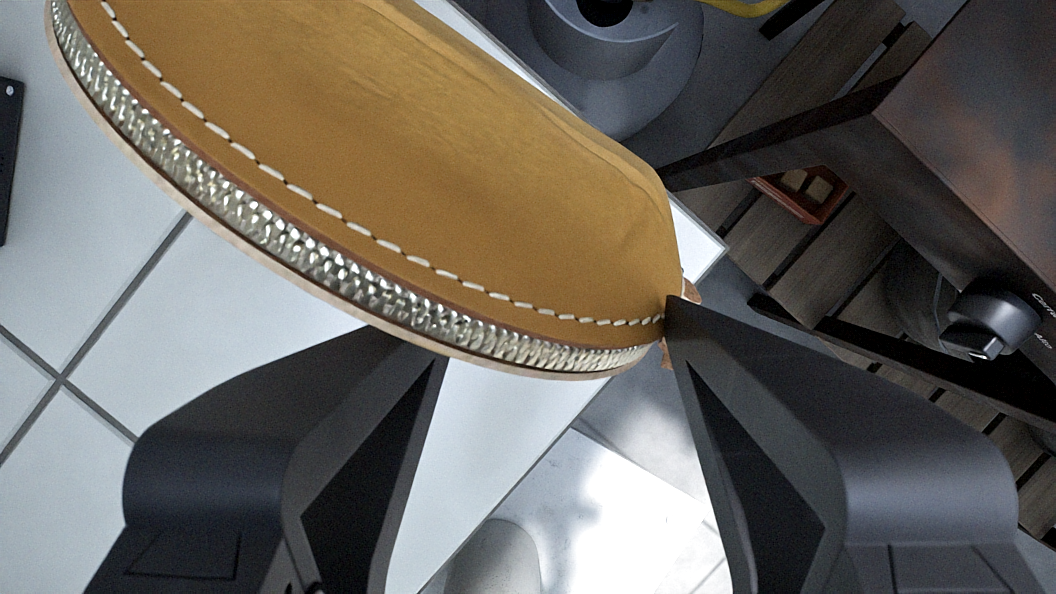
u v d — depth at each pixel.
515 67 0.251
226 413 0.081
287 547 0.074
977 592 0.065
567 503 1.093
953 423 0.076
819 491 0.075
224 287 0.259
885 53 0.782
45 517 0.269
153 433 0.075
